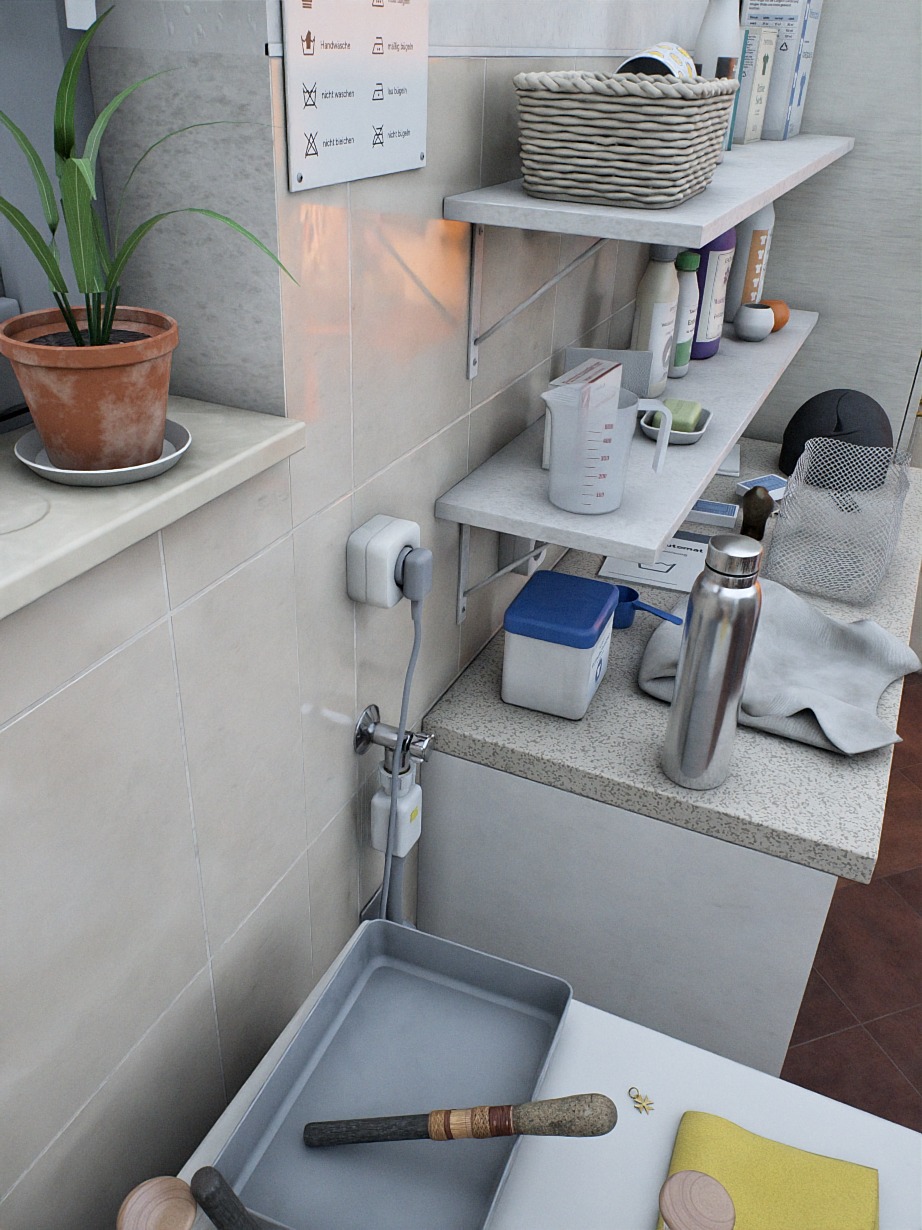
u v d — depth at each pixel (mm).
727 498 1824
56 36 670
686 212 917
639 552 1011
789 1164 762
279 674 870
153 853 761
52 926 674
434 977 908
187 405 796
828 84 1794
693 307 1469
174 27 684
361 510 937
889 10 1712
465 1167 759
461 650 1272
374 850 1165
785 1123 803
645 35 1362
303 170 723
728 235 1528
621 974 1247
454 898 1312
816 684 1282
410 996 891
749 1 1586
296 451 773
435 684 1217
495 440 1207
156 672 712
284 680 880
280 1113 789
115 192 761
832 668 1316
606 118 894
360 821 1107
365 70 764
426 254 934
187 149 720
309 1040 824
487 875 1269
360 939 893
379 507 969
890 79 1753
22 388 637
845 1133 797
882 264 1881
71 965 702
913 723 2783
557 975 1295
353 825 1092
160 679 718
